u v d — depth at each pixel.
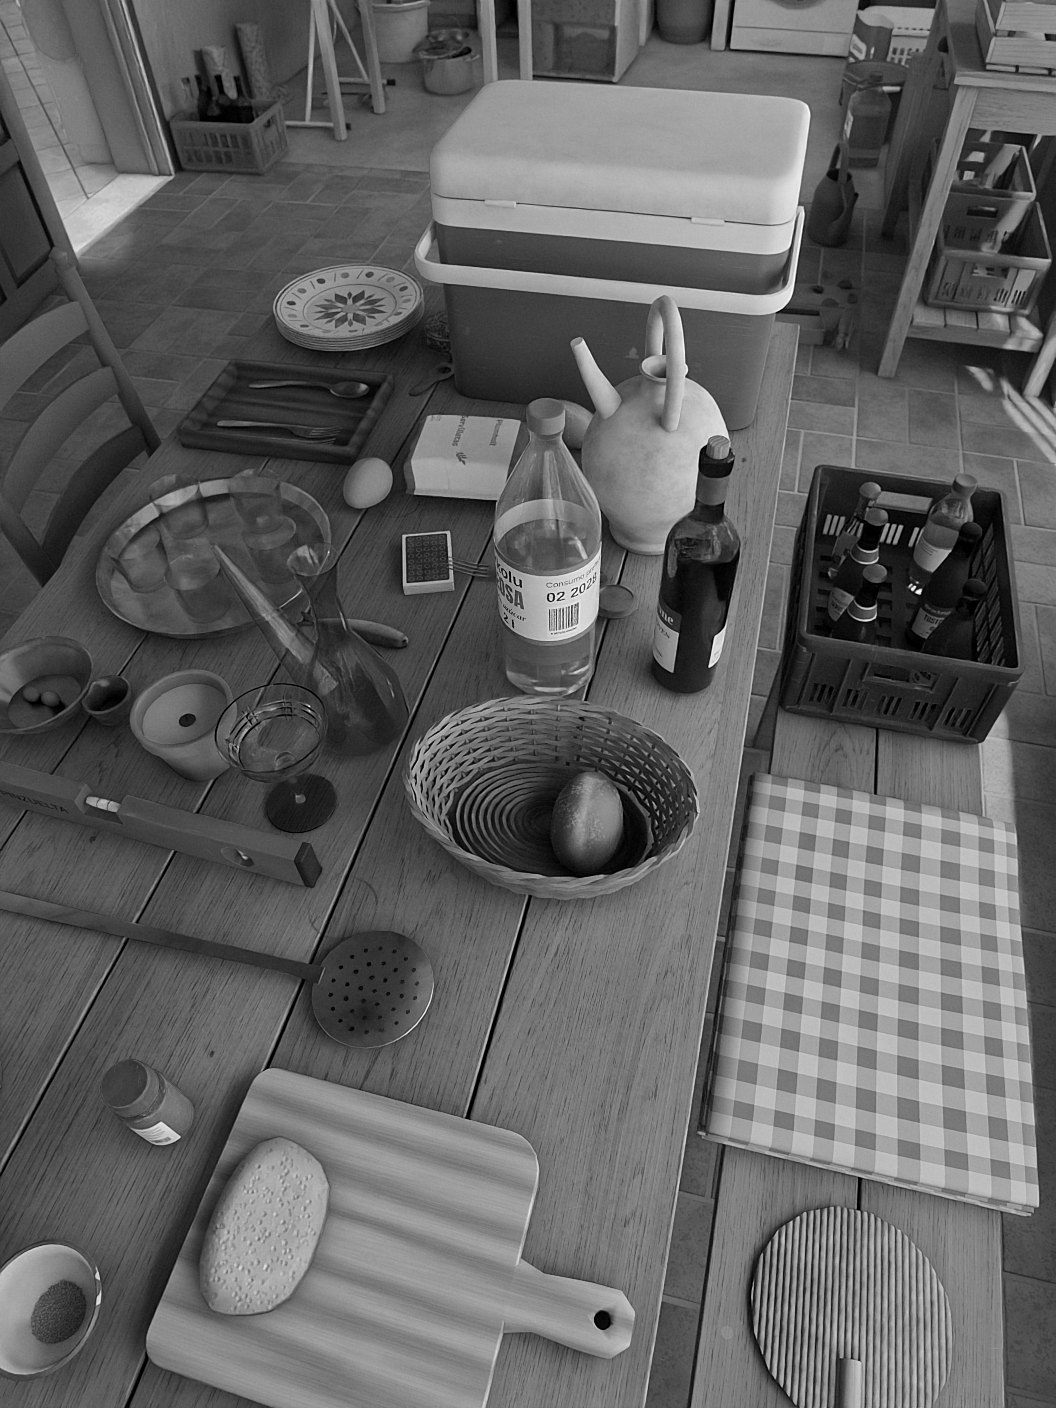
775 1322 0.899
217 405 1.409
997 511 1.434
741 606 1.116
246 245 3.410
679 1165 0.730
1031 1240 1.328
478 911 0.874
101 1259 0.696
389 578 1.162
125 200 3.715
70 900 0.891
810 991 1.099
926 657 1.227
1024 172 2.869
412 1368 0.632
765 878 1.193
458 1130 0.731
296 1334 0.646
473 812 0.936
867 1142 0.984
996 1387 0.864
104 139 3.888
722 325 1.212
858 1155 0.976
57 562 1.474
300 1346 0.641
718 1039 1.064
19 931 0.871
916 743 1.348
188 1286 0.666
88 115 3.821
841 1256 0.932
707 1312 0.914
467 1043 0.796
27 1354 0.643
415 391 1.419
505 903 0.878
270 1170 0.703
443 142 1.160
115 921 0.865
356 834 0.930
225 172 3.848
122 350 2.964
